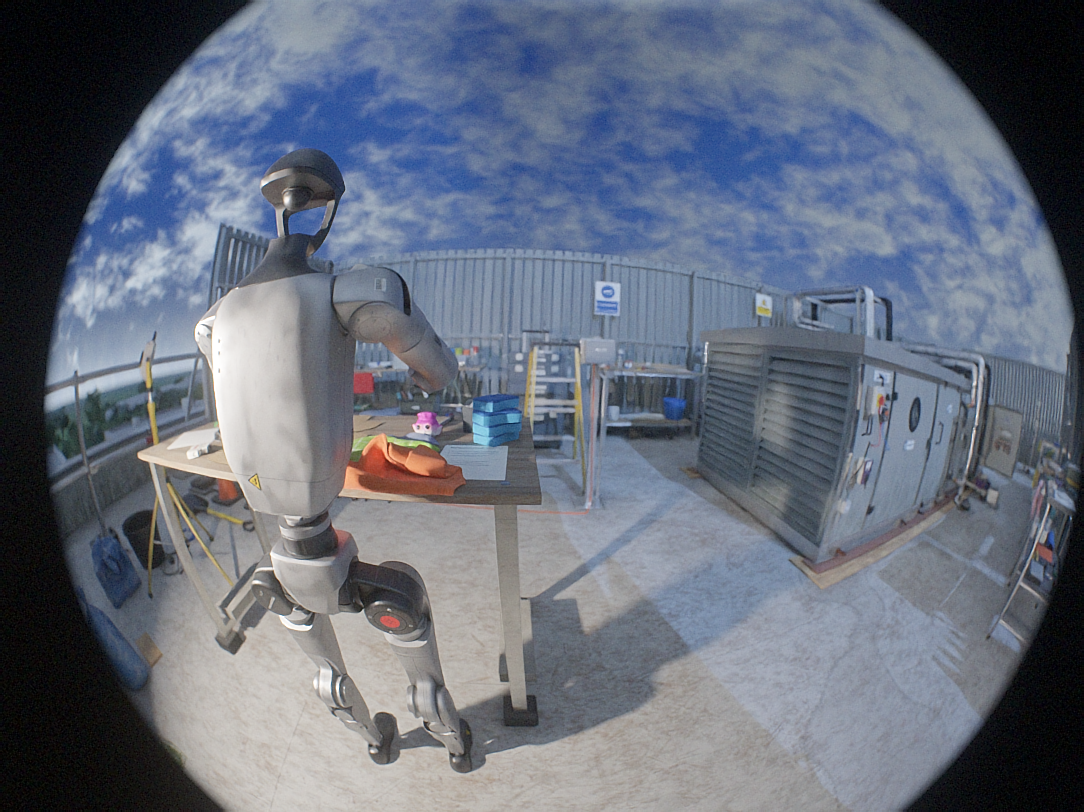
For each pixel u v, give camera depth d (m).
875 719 0.394
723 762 0.509
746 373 2.173
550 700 0.824
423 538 1.744
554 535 1.901
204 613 0.648
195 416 2.205
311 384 0.299
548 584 1.459
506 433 0.840
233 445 0.280
